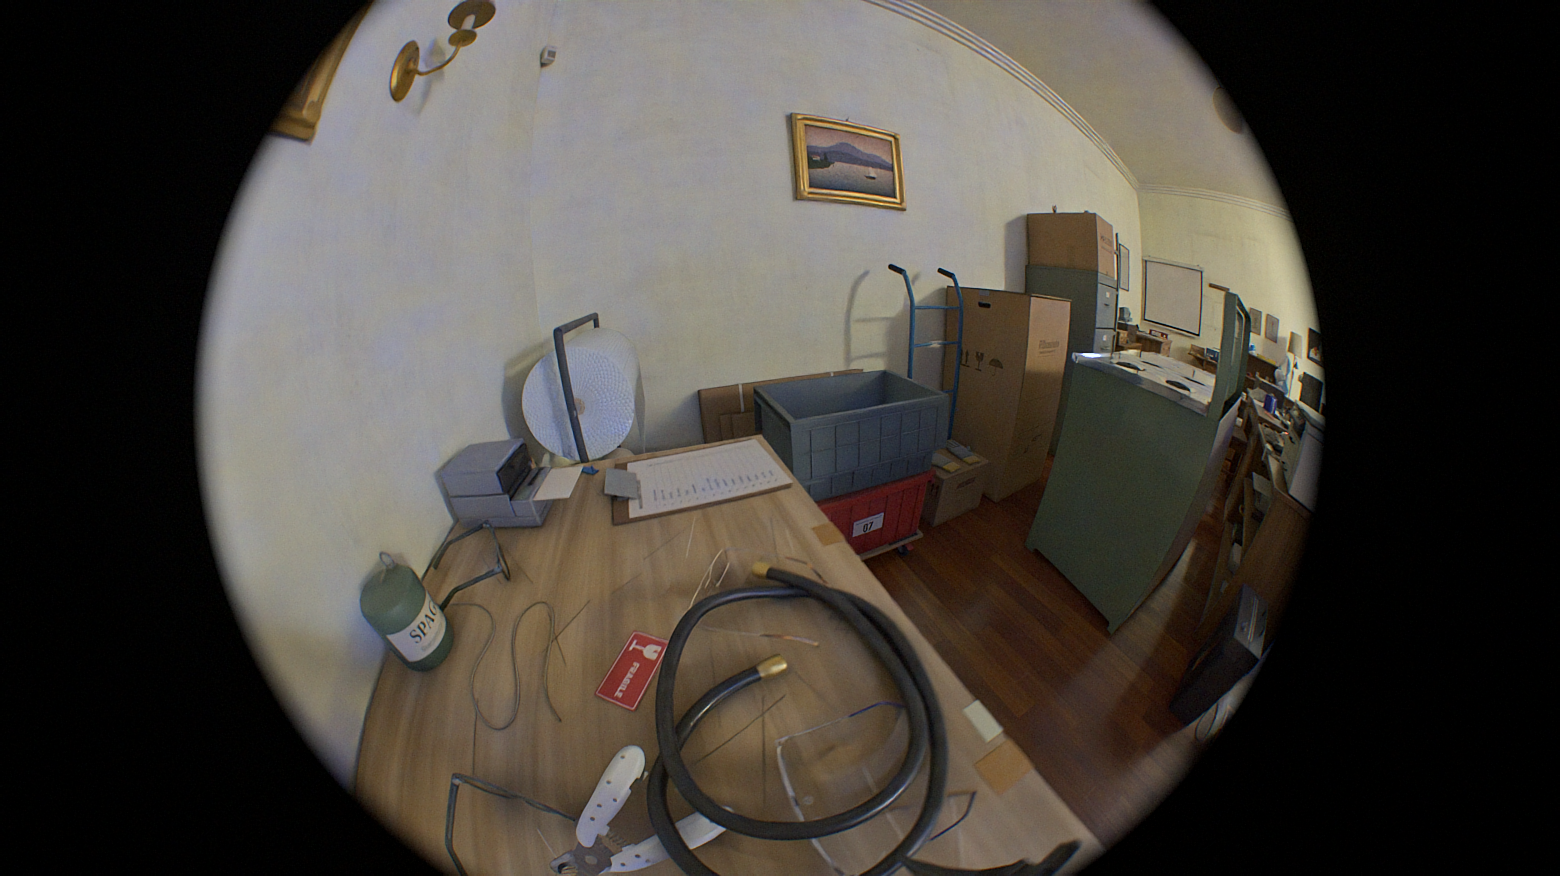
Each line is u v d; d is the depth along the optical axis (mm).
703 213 1355
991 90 1451
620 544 500
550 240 1200
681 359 1532
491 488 481
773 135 1306
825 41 1153
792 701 262
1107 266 1435
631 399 882
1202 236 1505
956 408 1773
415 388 458
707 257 1423
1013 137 1619
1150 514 616
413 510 398
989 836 73
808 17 1069
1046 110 1610
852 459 1078
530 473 589
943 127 1482
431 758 104
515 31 502
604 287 1338
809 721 238
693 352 1537
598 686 268
